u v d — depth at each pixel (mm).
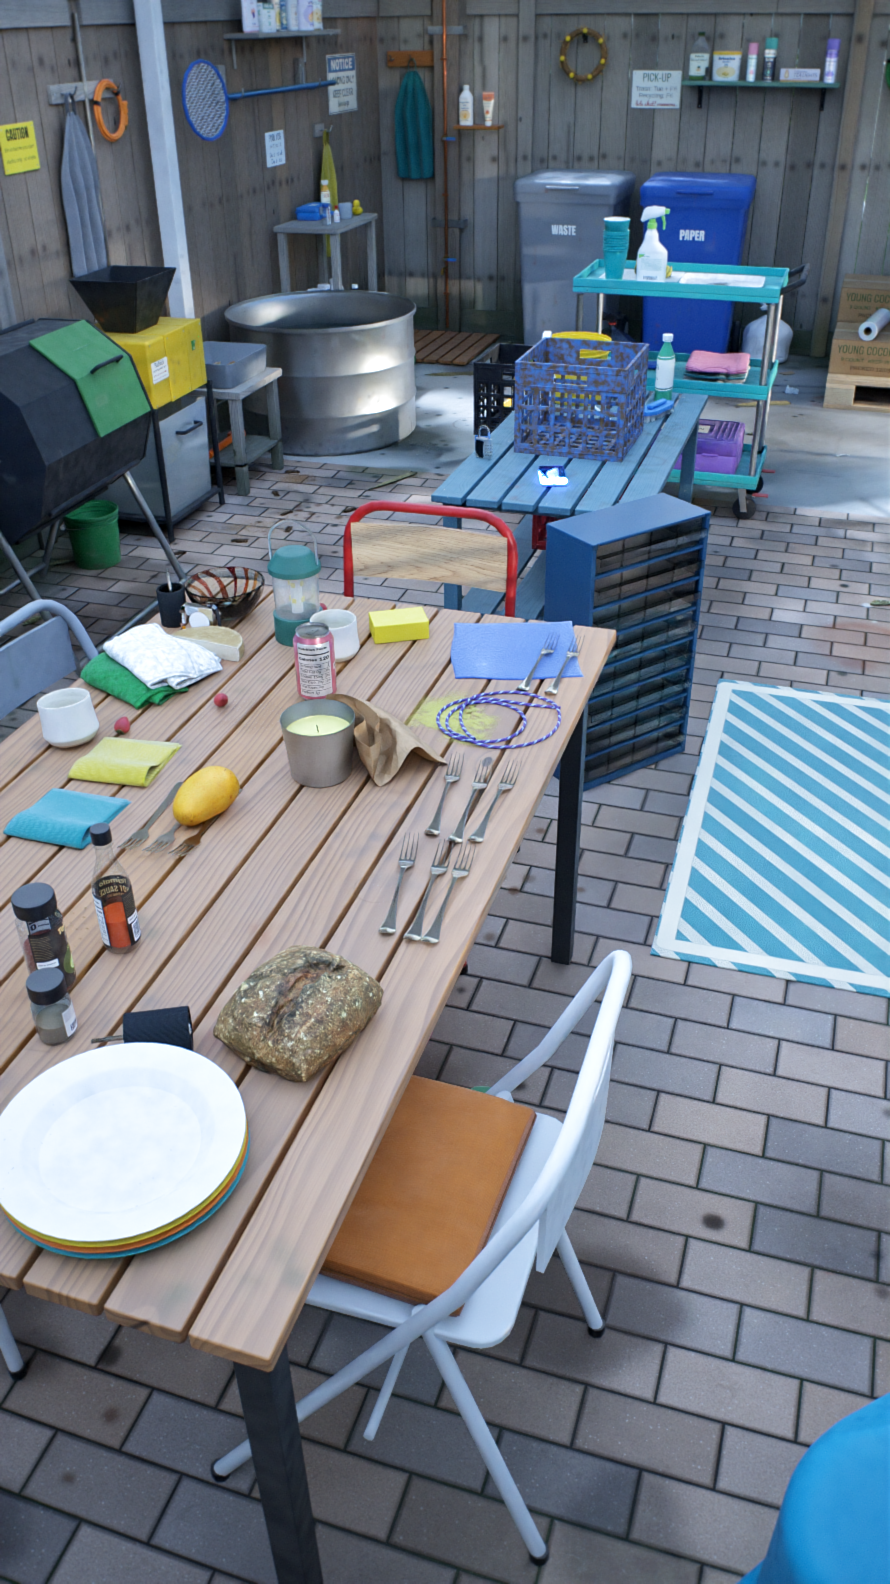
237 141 5488
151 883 1600
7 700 2231
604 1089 1335
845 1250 1964
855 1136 2163
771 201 6565
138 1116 1230
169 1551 1586
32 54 4077
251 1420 1207
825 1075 2288
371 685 2053
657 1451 1692
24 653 2247
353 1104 1274
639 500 2986
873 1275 1923
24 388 3323
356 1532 1606
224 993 1421
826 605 4052
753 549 4470
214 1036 1332
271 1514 1313
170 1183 1160
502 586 2530
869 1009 2435
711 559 4394
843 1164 2111
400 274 7419
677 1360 1809
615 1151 2146
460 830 1688
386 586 4231
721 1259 1955
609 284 4371
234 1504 1639
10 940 1506
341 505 4921
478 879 1597
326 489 5086
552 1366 1805
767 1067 2308
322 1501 1641
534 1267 1950
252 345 5063
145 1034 1304
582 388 3503
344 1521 1618
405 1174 1491
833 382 5943
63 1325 1871
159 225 5005
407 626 2176
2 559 4374
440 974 1443
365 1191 1471
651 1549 1580
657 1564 1564
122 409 3646
